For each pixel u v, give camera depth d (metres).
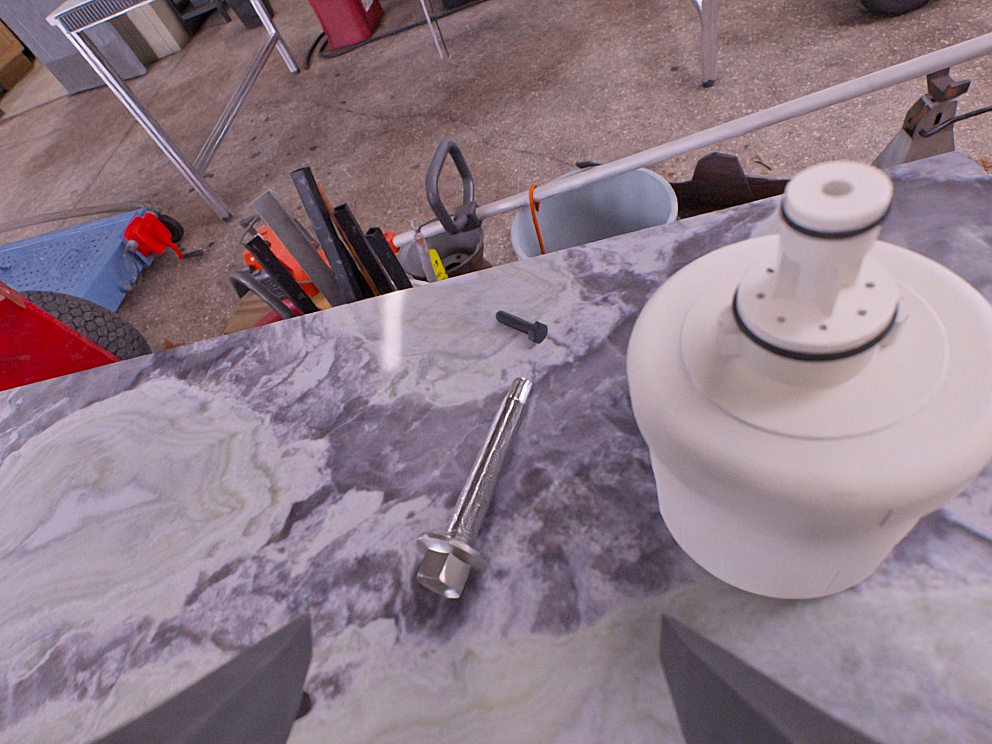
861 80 0.777
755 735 0.080
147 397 0.327
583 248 0.287
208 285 1.976
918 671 0.150
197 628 0.226
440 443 0.243
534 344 0.260
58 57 3.911
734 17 1.946
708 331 0.131
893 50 1.581
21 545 0.286
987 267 0.213
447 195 1.845
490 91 2.179
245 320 1.569
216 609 0.229
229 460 0.276
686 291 0.141
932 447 0.102
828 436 0.108
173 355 0.344
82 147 3.352
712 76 1.722
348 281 0.975
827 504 0.105
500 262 1.567
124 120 3.410
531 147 1.859
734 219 0.267
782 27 1.819
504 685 0.179
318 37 3.155
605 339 0.249
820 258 0.096
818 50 1.688
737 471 0.112
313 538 0.234
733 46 1.842
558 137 1.845
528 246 1.114
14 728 0.225
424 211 1.832
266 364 0.311
